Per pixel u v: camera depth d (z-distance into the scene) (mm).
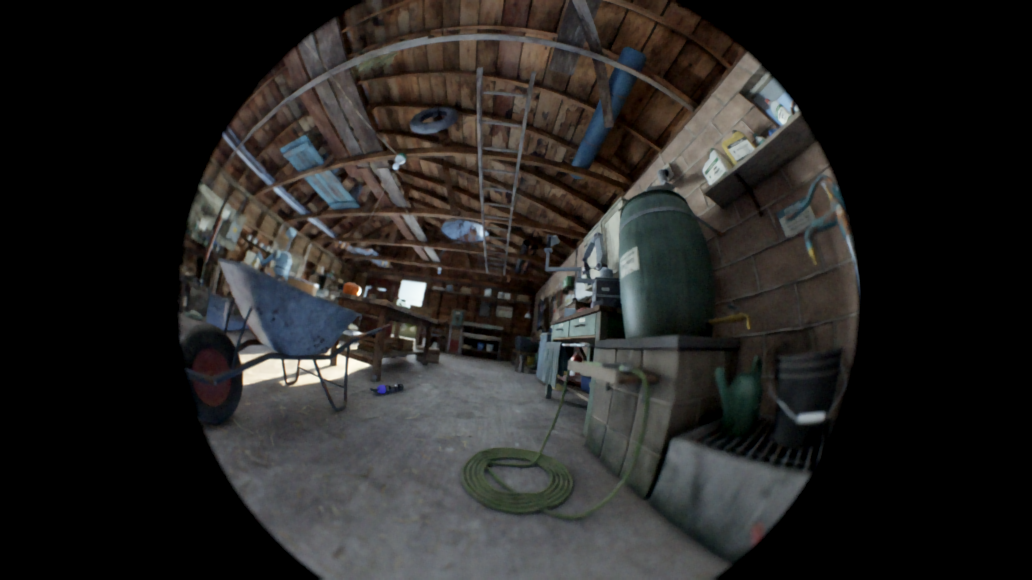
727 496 128
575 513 390
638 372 566
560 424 1271
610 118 1096
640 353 704
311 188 2355
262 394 370
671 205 727
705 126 594
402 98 1630
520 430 1125
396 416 950
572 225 3191
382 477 412
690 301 620
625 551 180
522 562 193
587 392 1399
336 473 310
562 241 3582
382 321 1598
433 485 470
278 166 1253
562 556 209
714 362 530
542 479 607
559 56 636
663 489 340
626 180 1783
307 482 188
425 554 167
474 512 379
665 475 367
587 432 949
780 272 351
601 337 1175
